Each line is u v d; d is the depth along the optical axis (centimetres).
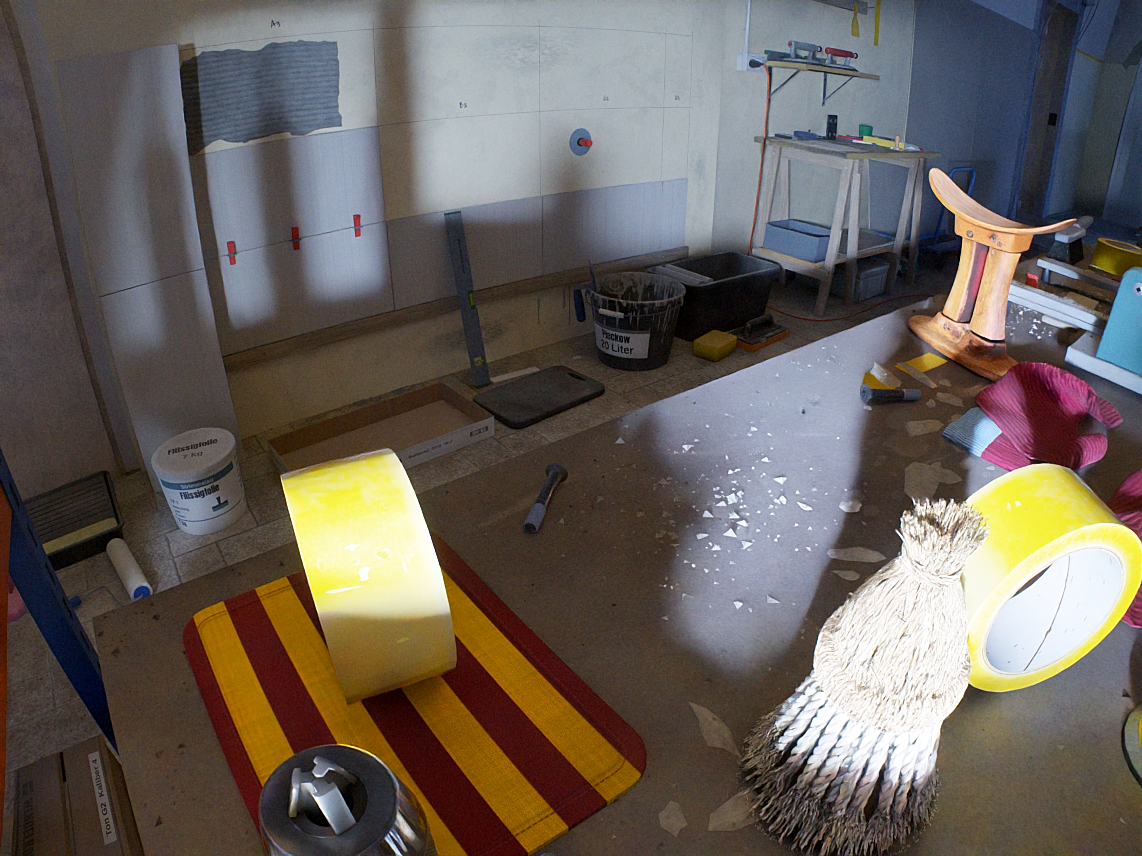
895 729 20.4
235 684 29.8
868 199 372.8
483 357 237.7
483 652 32.5
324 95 180.6
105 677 29.5
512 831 24.1
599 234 264.7
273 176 181.5
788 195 319.0
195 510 161.1
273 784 16.6
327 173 191.3
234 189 175.9
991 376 59.9
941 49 374.4
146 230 152.4
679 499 44.3
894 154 287.3
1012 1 419.1
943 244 394.3
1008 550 25.4
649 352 246.9
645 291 265.3
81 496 170.2
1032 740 26.3
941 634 19.6
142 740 26.6
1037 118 577.8
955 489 44.8
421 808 18.1
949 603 19.5
